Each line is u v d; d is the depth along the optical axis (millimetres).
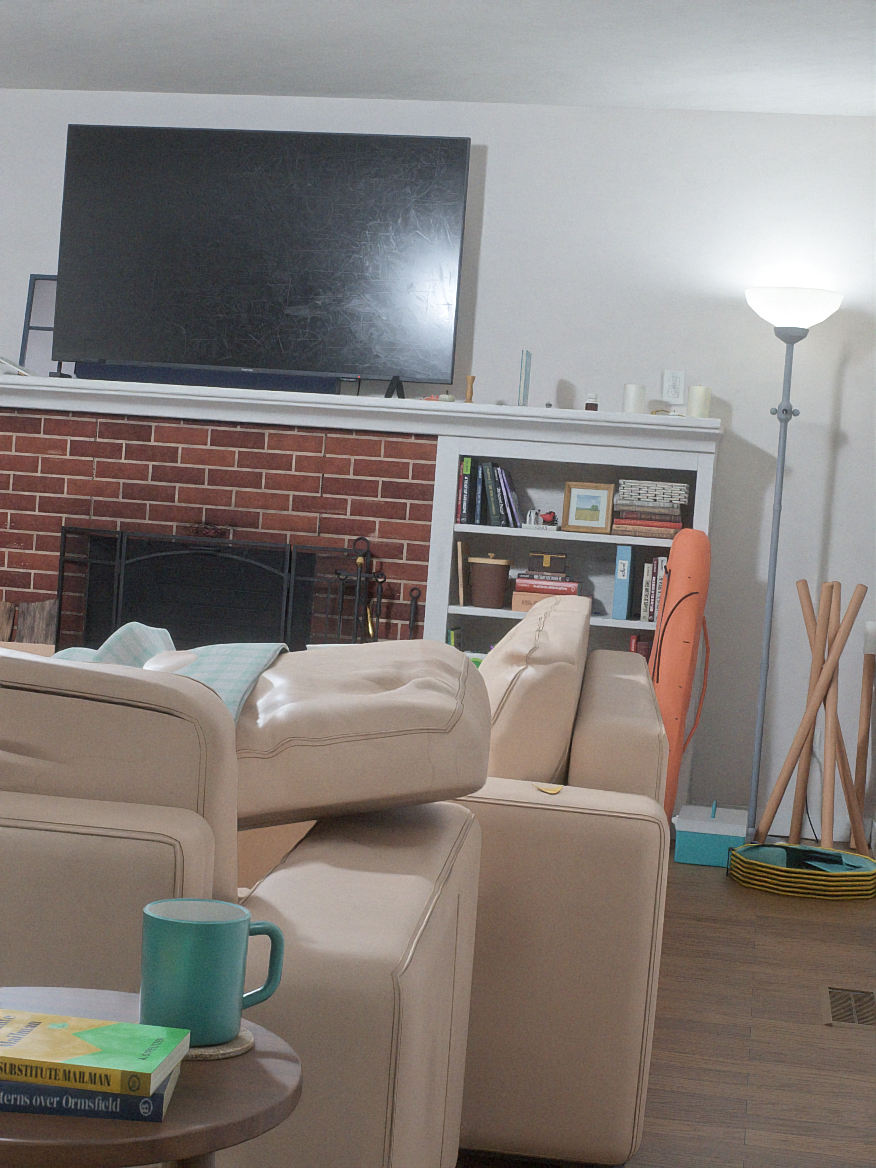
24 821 1730
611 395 6335
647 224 6300
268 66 6090
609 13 5161
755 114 6225
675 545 5886
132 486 6352
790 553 6238
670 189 6283
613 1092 2708
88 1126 1206
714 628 6290
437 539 6142
